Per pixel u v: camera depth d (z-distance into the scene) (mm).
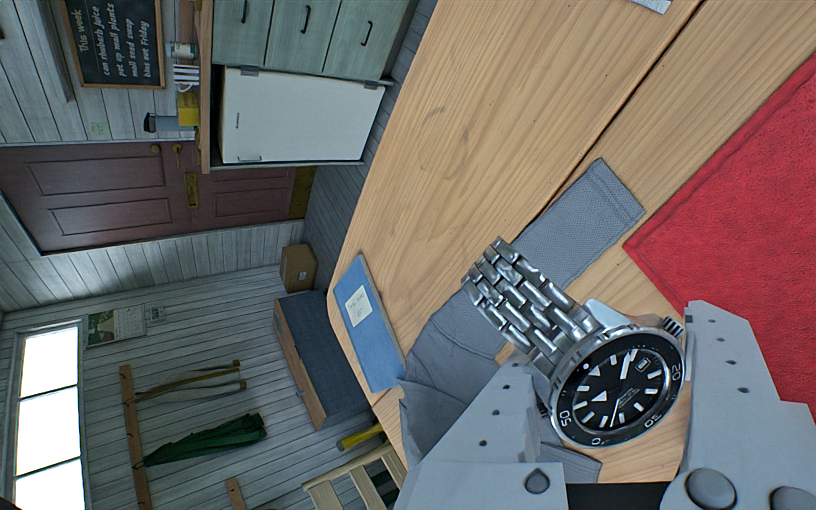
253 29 1012
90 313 2001
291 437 2129
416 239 402
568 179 239
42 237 1581
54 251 1690
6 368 1549
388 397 536
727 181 151
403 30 1385
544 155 248
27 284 1692
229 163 1445
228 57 1043
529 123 253
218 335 2388
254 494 1786
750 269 149
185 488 1638
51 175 1388
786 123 124
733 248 154
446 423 400
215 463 1806
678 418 191
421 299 414
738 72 136
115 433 1645
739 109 140
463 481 52
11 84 1011
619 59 185
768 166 134
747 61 132
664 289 190
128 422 1706
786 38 116
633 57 178
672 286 186
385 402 549
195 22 1184
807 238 125
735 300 157
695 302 86
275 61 1153
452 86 311
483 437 68
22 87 1043
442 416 410
